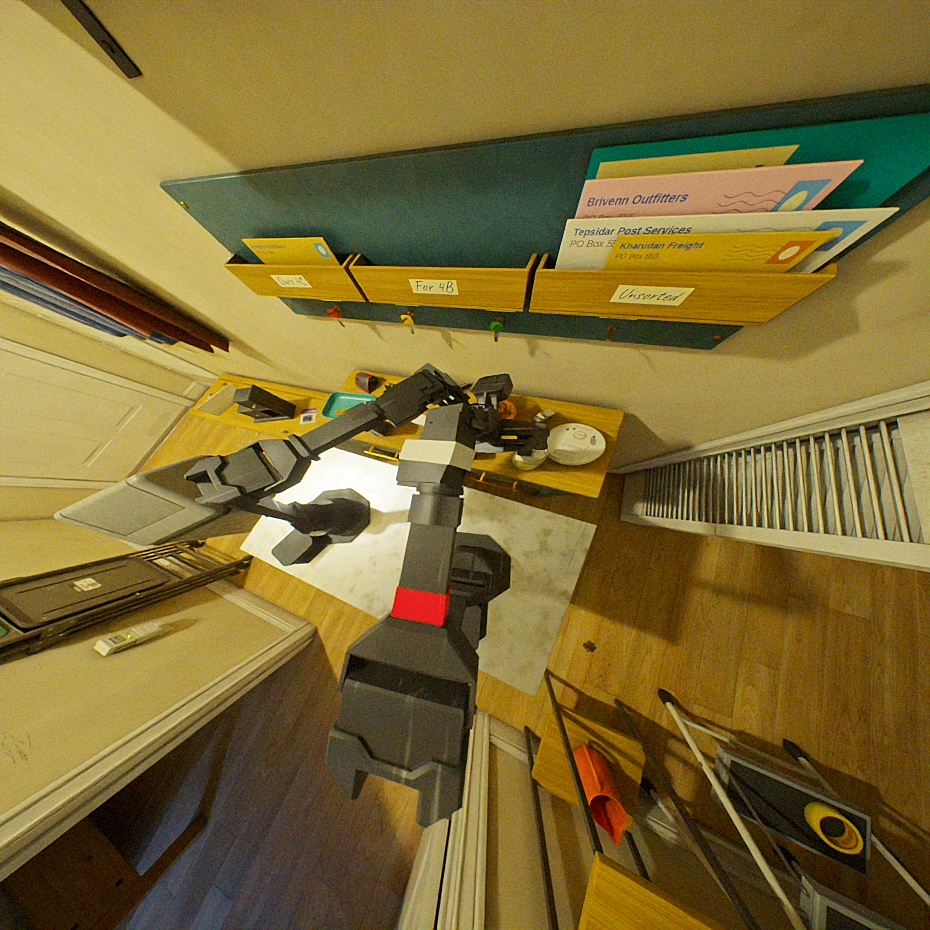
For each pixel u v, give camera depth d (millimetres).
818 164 172
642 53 160
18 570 1126
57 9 211
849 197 187
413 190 264
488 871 606
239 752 1153
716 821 833
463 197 258
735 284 242
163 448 1949
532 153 212
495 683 1067
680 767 889
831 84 154
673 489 900
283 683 1219
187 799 1128
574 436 550
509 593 547
